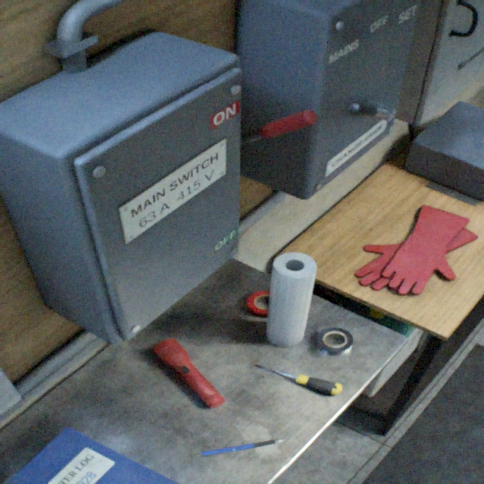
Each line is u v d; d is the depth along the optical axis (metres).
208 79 0.748
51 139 0.650
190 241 0.919
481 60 1.623
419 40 1.338
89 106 0.690
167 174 0.779
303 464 2.005
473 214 1.784
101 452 1.095
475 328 2.254
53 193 0.698
